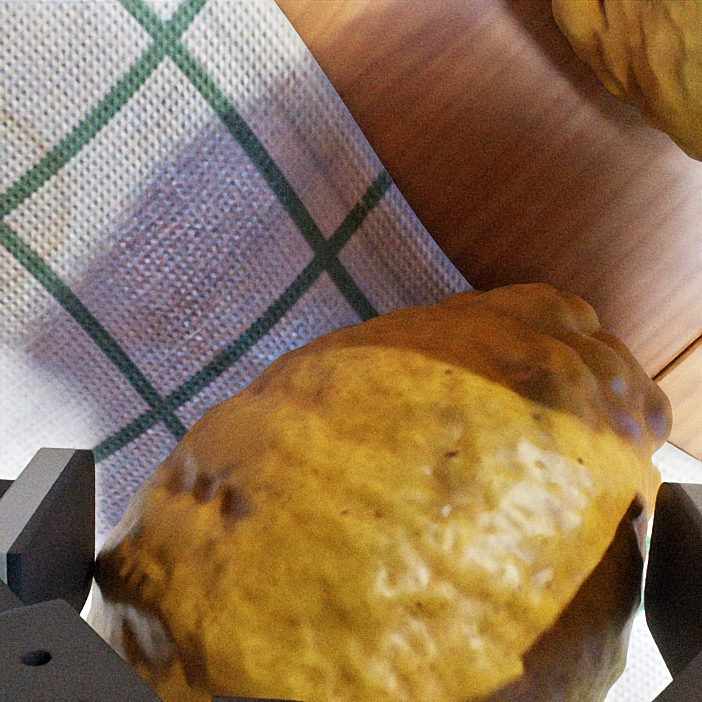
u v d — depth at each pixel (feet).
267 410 0.535
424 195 0.677
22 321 0.721
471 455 0.499
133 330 0.716
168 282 0.705
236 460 0.520
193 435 0.557
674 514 0.515
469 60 0.650
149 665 0.495
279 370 0.572
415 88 0.657
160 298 0.709
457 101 0.658
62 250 0.704
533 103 0.654
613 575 0.515
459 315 0.576
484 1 0.639
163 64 0.661
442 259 0.679
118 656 0.322
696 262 0.676
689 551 0.490
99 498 0.757
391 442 0.504
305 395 0.540
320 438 0.507
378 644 0.466
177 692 0.482
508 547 0.487
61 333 0.721
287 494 0.491
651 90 0.511
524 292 0.592
